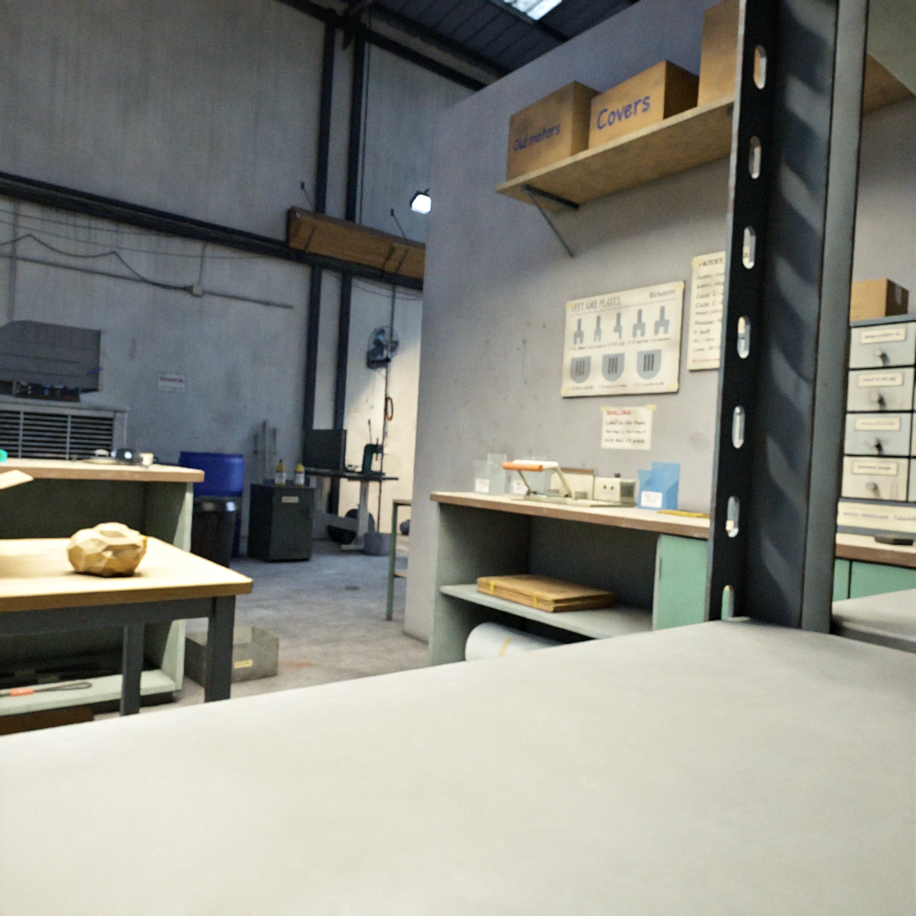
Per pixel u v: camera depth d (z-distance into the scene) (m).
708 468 2.680
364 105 8.831
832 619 0.402
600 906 0.127
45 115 6.777
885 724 0.232
